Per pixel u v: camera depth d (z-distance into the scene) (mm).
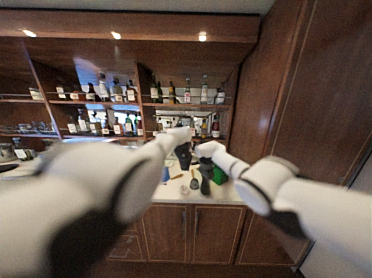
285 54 372
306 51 344
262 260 717
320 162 473
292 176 171
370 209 87
